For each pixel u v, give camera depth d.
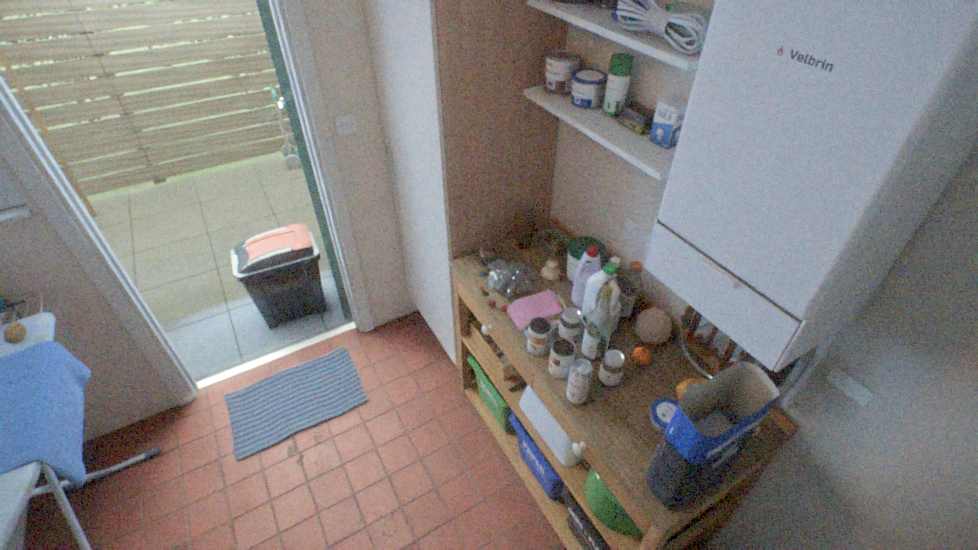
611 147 1.398
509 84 1.691
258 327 2.845
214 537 1.997
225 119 3.952
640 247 1.728
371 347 2.748
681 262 1.172
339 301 3.013
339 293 2.756
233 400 2.468
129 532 2.006
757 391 1.192
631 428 1.438
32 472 1.291
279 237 2.665
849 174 0.787
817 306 0.923
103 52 3.329
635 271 1.619
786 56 0.809
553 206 2.144
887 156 0.733
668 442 1.153
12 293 1.795
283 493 2.135
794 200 0.880
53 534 1.996
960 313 0.979
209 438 2.322
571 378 1.429
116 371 2.181
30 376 1.504
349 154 2.176
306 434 2.346
